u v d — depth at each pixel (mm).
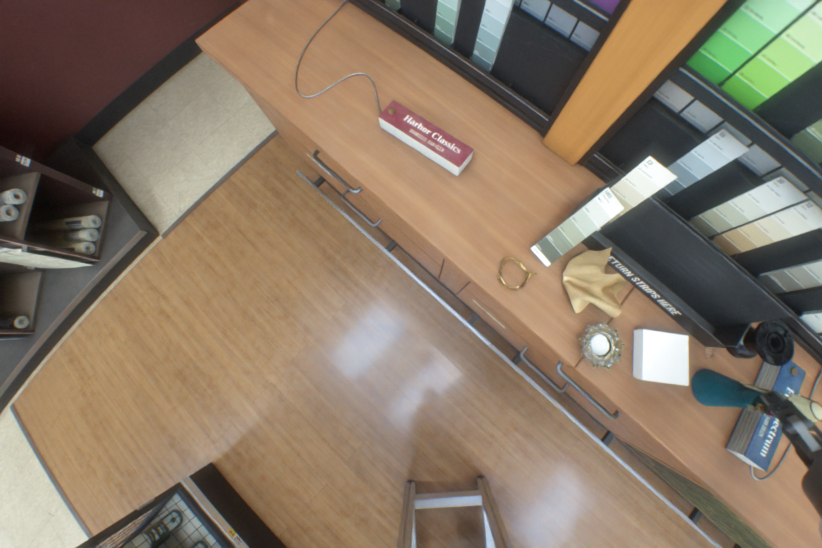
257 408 1192
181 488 949
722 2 246
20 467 1109
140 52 1359
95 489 1105
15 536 1040
